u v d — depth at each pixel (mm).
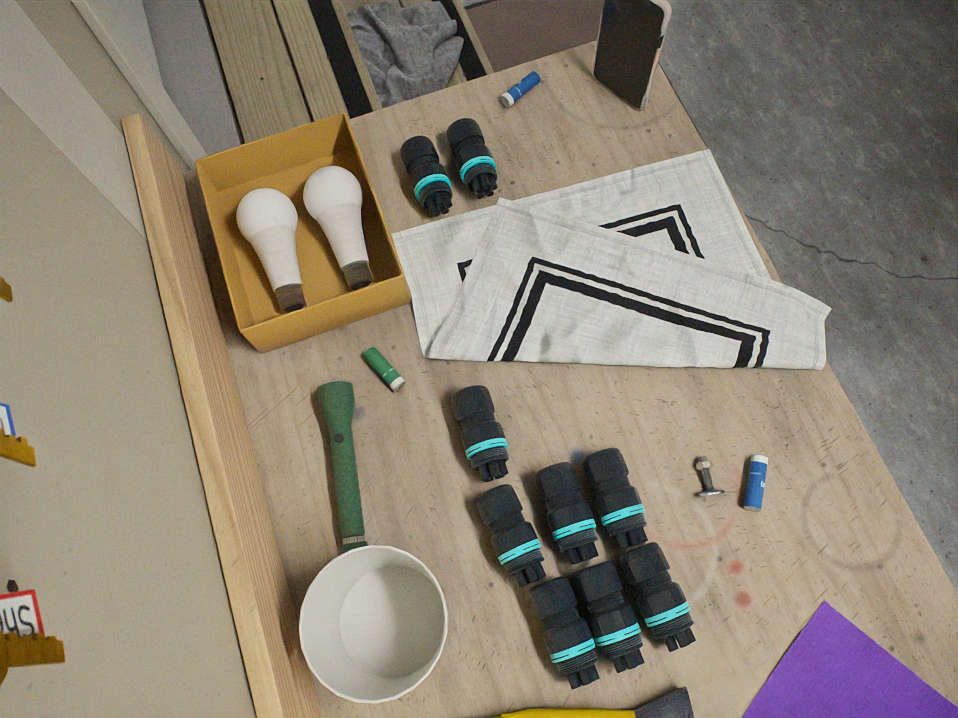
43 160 481
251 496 612
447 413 675
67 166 519
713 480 643
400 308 713
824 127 1829
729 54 1918
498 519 607
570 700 588
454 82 1704
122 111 706
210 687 453
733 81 1888
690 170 750
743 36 1937
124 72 750
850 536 622
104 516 397
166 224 644
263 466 665
